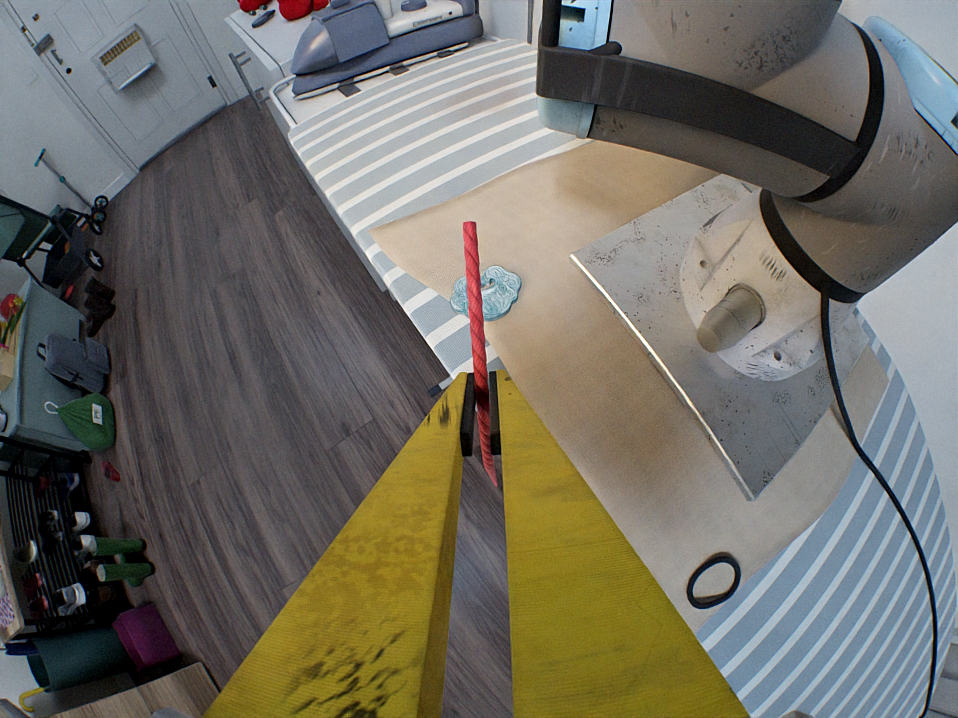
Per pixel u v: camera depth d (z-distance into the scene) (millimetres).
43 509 840
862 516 169
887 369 206
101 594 755
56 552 729
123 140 1568
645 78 81
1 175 926
